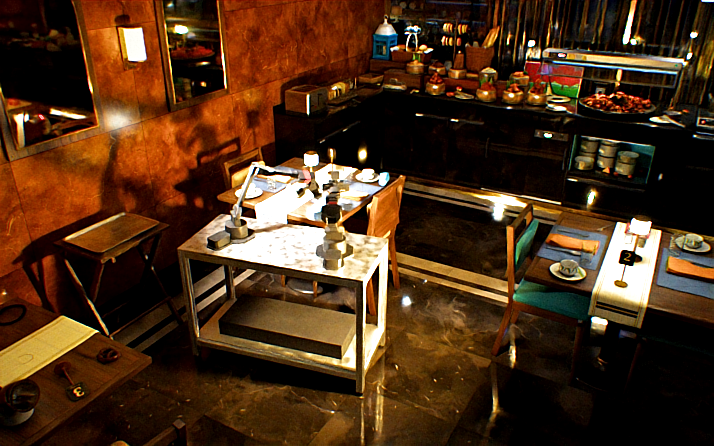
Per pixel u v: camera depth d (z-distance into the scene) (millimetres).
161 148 3975
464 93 5496
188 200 4319
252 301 3596
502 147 5429
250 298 3626
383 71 6188
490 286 4228
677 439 2926
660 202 4918
